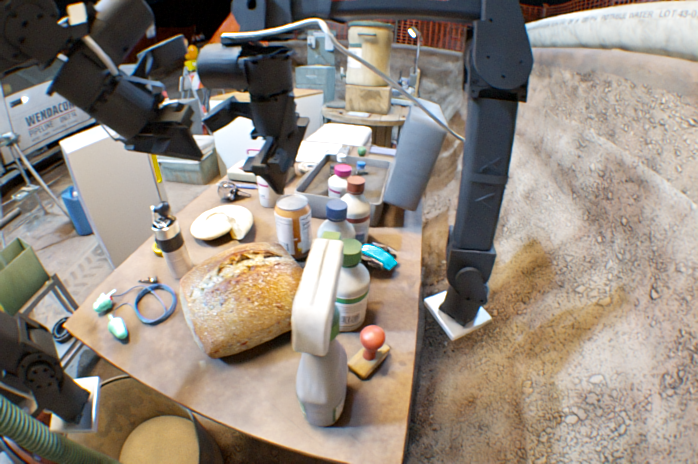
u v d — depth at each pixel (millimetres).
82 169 953
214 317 329
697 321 254
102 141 997
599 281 627
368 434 286
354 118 1766
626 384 376
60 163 3185
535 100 1214
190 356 352
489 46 199
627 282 516
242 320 336
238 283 350
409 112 721
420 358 1162
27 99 1972
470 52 226
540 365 647
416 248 585
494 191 291
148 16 183
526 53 192
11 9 73
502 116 244
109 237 1181
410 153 523
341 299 366
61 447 253
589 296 627
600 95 664
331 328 210
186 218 641
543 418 532
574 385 503
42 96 2187
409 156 527
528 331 772
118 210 1189
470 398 811
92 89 172
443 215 1701
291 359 369
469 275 345
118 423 677
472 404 787
